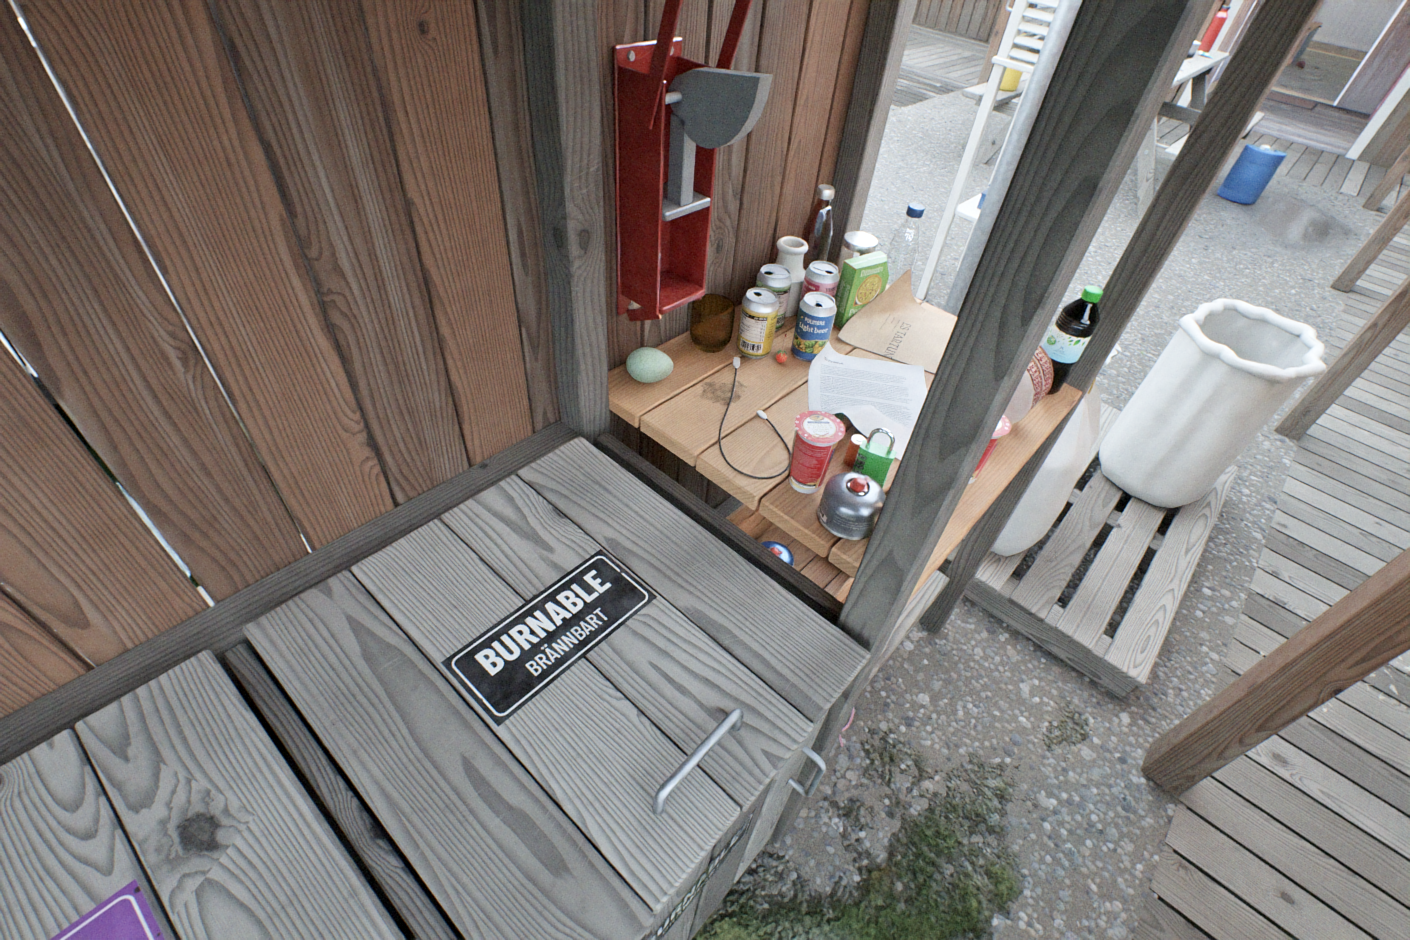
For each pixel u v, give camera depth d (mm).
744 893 1345
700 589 865
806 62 1111
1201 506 2157
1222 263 3916
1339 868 1497
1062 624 1760
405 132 688
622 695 753
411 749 685
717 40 940
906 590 776
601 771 689
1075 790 1566
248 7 545
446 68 686
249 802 635
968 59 7230
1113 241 3986
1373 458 2650
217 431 703
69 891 572
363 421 834
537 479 975
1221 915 1403
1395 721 1787
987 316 532
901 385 1193
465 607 810
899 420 1118
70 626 694
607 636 801
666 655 792
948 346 568
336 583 816
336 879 598
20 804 614
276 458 769
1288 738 1718
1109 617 1793
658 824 658
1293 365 1944
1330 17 10839
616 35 815
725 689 768
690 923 1046
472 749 691
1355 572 2178
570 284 898
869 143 1287
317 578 845
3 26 455
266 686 745
